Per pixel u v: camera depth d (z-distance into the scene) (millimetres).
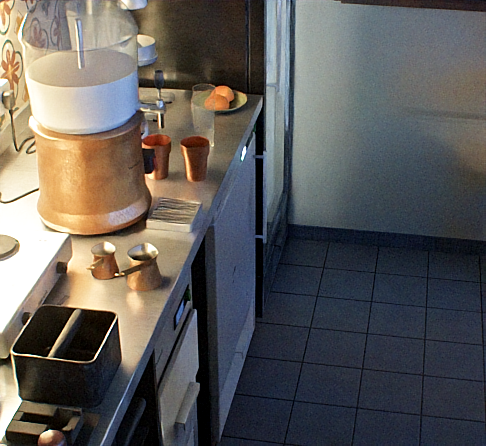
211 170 2498
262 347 3320
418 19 3416
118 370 1774
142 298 1982
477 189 3701
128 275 2018
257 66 2954
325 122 3684
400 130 3641
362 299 3574
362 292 3615
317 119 3684
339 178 3792
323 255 3850
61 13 2979
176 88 3041
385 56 3508
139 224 2252
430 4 3329
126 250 2150
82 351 1814
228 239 2691
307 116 3686
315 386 3133
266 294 3478
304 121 3699
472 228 3789
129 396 1746
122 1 2660
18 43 2670
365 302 3556
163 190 2402
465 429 2942
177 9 2909
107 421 1650
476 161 3644
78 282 2036
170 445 2394
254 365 3233
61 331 1803
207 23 2913
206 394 2742
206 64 2981
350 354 3282
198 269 2532
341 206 3852
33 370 1655
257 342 3346
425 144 3650
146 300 1975
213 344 2680
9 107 2493
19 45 2678
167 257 2123
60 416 1653
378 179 3761
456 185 3710
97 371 1649
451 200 3746
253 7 2863
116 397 1706
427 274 3723
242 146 2684
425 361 3243
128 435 1988
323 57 3556
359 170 3758
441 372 3190
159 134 2457
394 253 3859
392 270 3748
